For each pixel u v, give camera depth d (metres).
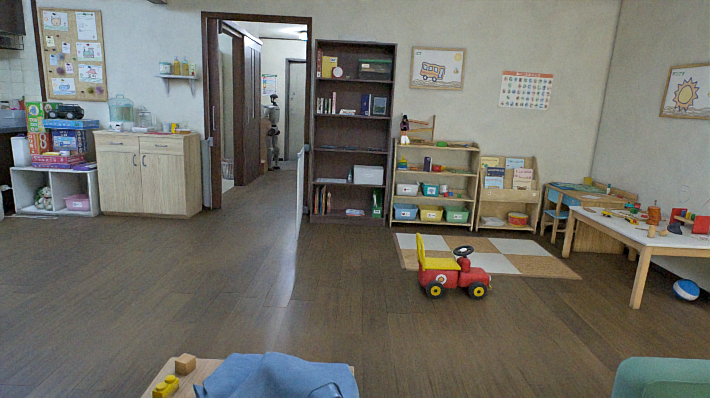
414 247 3.678
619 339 2.343
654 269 3.445
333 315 2.439
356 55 4.184
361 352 2.089
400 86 4.271
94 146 4.426
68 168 4.038
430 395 1.803
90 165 4.135
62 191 4.164
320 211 4.341
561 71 4.230
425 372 1.958
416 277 3.050
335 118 4.325
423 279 2.734
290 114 8.514
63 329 2.151
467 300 2.724
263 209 4.713
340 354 2.063
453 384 1.883
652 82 3.587
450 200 4.538
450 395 1.810
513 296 2.820
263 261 3.197
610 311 2.677
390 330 2.310
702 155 3.030
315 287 2.796
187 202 4.151
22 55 4.223
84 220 3.970
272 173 7.063
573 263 3.514
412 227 4.319
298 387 1.009
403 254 3.489
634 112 3.800
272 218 4.374
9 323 2.179
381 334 2.264
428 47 4.170
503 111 4.322
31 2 4.099
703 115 3.032
